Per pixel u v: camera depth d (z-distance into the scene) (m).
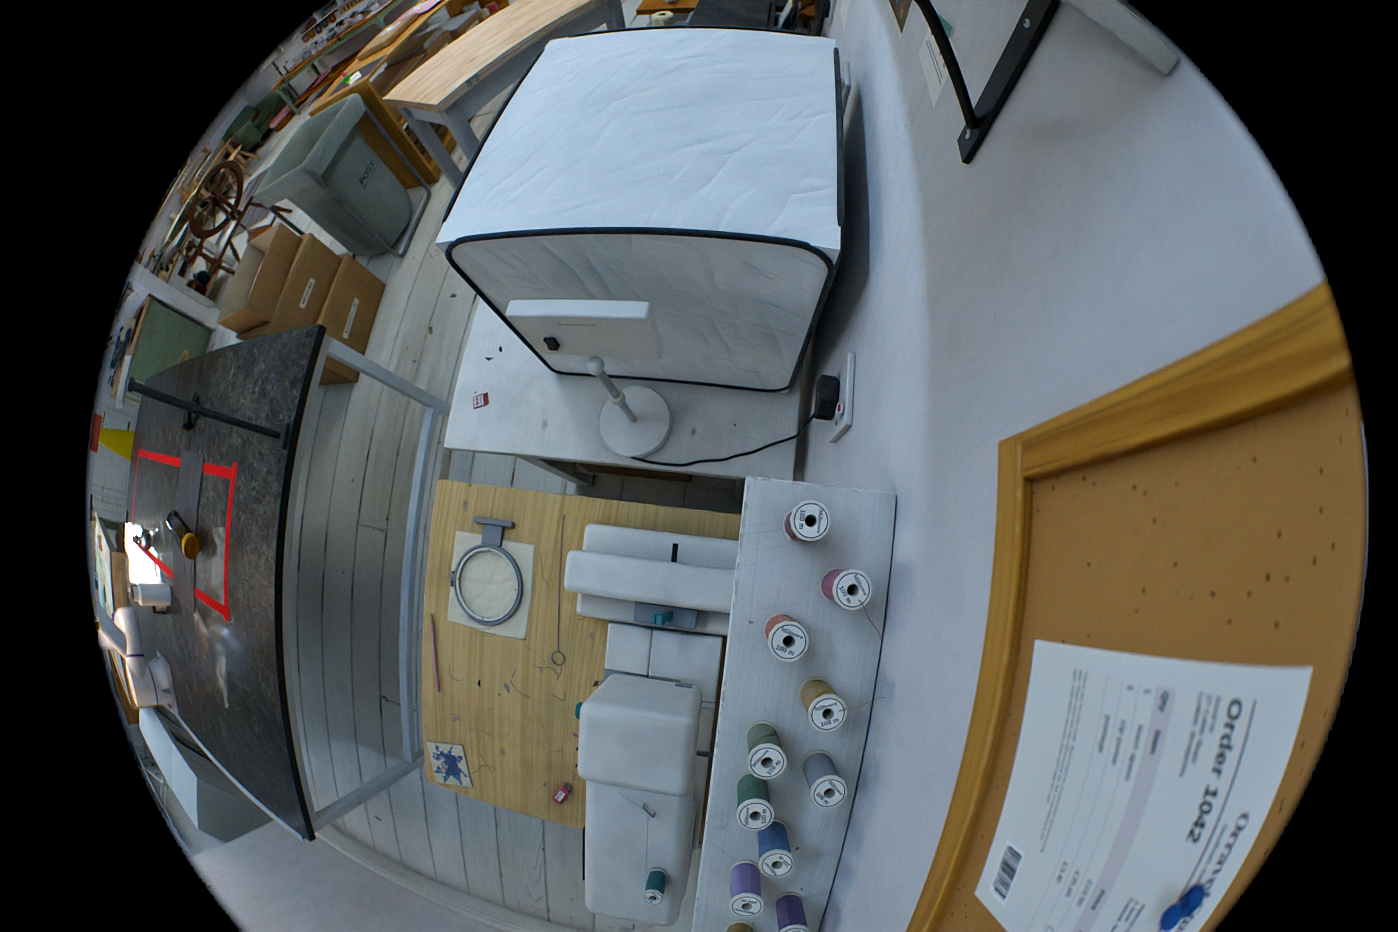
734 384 0.794
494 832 1.419
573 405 0.805
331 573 1.511
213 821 0.755
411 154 1.433
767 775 0.265
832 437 0.556
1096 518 0.111
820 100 0.411
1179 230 0.071
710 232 0.386
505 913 1.346
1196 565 0.070
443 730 0.750
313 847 1.166
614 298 0.537
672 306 0.549
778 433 0.800
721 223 0.391
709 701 0.677
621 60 0.425
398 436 1.560
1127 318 0.104
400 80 1.094
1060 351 0.144
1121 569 0.098
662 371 0.770
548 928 1.332
